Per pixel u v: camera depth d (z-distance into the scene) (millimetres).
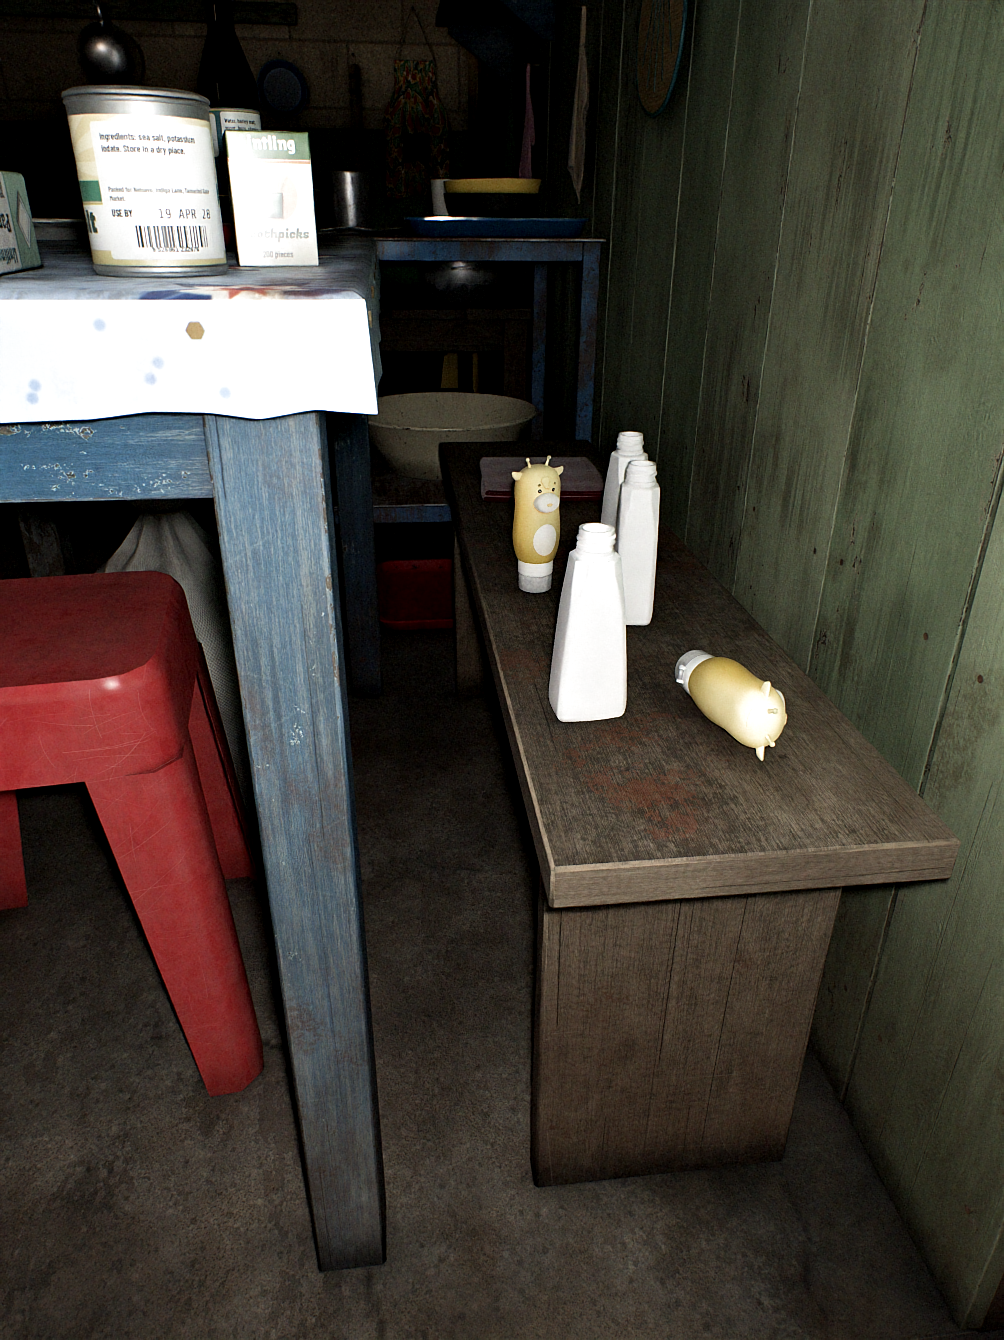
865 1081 825
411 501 1674
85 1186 804
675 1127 788
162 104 440
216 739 992
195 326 390
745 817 578
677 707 707
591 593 638
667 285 1293
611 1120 774
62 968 1036
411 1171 819
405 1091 893
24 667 742
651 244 1360
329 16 3702
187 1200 794
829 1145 845
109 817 758
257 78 3734
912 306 693
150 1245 759
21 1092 890
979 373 619
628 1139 788
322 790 534
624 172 1495
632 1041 734
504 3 1946
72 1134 850
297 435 442
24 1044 941
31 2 3552
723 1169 823
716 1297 726
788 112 892
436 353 2821
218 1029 859
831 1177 817
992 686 622
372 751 1460
